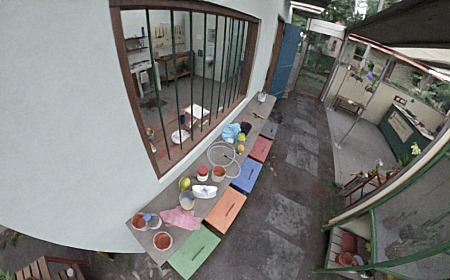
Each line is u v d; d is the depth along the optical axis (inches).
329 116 108.23
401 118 51.33
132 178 18.22
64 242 10.26
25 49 5.12
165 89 158.38
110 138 13.34
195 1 15.99
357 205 27.69
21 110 5.90
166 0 12.88
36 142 7.23
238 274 29.00
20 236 23.81
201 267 32.50
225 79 179.16
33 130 6.90
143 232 19.09
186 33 176.77
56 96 7.92
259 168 49.35
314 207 45.32
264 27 42.26
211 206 23.96
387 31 40.56
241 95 53.42
